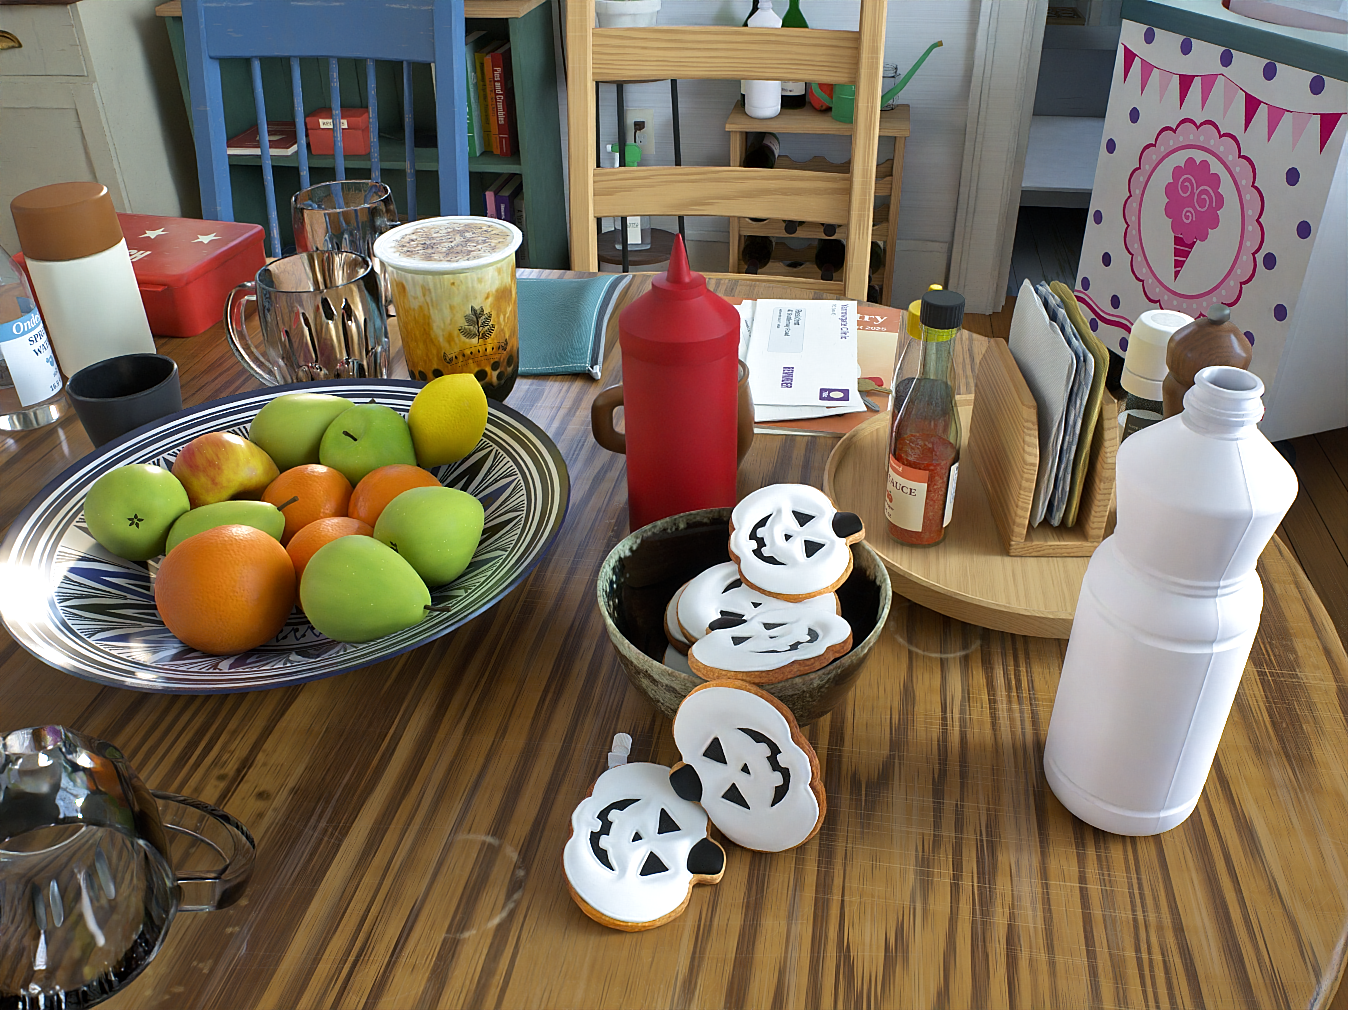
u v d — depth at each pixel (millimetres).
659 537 737
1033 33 2647
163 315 1154
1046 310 782
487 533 794
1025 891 581
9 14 2572
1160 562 519
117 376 949
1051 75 3754
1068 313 767
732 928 565
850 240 1477
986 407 829
